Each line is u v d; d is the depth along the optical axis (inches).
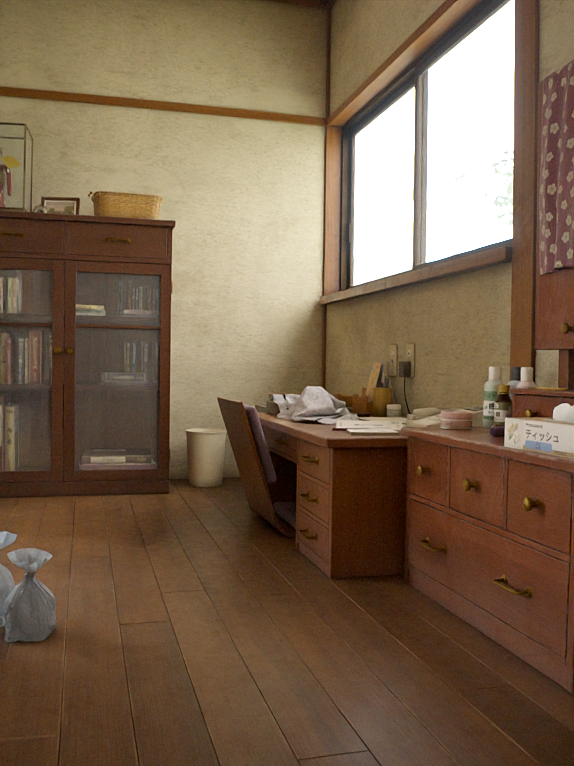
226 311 155.44
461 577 69.63
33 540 98.06
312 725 48.52
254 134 156.02
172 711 50.16
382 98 140.22
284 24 157.09
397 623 68.52
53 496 130.84
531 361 85.54
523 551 59.79
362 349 139.48
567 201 70.41
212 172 153.92
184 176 152.43
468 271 100.97
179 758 44.01
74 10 145.81
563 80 72.15
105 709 50.15
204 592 77.12
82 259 131.37
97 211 136.03
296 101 158.21
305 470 92.39
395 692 53.70
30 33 143.76
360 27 141.58
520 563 60.17
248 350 156.87
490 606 64.53
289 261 158.71
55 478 131.10
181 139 152.07
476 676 56.63
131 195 149.75
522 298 87.19
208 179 153.74
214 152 153.92
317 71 159.26
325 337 160.56
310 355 160.45
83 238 131.31
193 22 152.05
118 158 148.88
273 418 110.26
